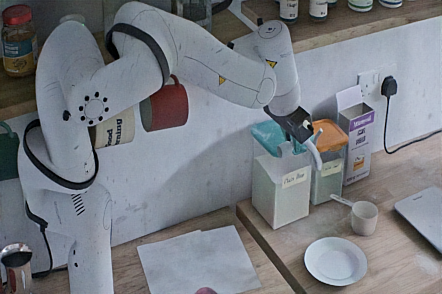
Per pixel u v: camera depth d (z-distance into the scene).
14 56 1.585
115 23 1.376
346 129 2.149
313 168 2.111
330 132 2.120
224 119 2.041
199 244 2.022
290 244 2.021
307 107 2.159
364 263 1.935
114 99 1.320
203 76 1.441
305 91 2.134
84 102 1.300
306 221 2.093
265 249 2.047
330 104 2.196
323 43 1.787
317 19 1.818
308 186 2.069
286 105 1.592
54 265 1.964
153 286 1.903
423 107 2.384
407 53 2.264
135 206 2.013
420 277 1.914
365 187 2.209
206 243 2.025
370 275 1.924
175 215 2.085
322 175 2.104
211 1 1.888
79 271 1.602
